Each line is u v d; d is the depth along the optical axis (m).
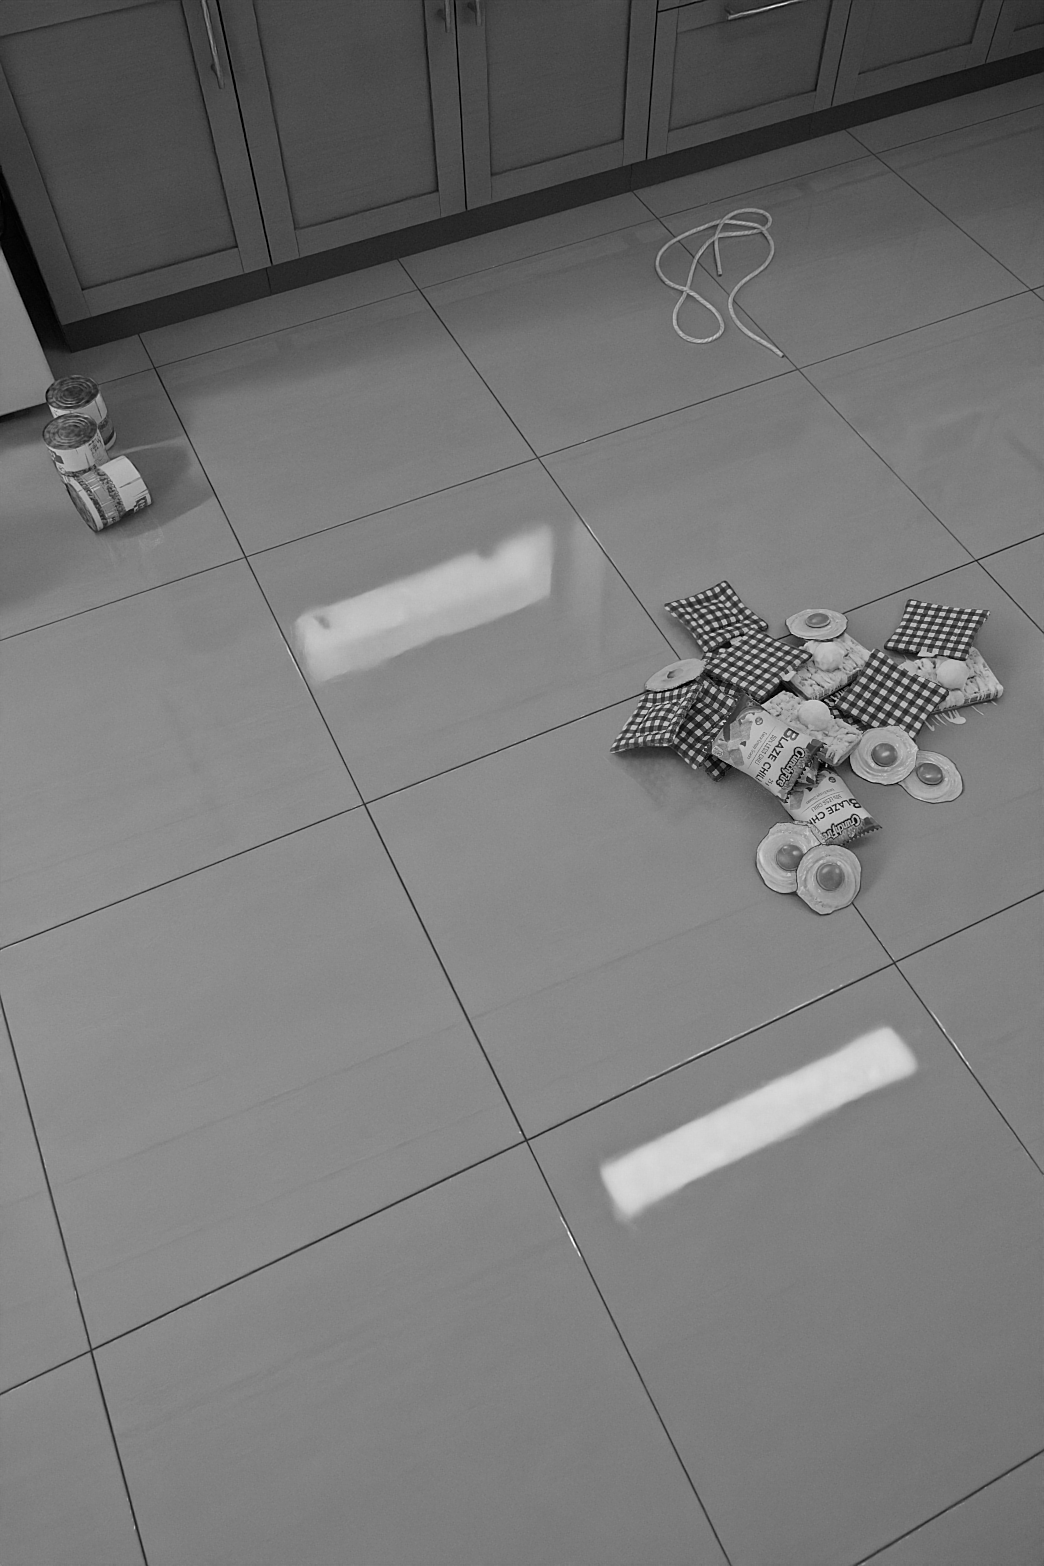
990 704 2.062
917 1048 1.730
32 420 2.478
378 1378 1.504
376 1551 1.404
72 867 1.905
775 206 2.866
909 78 2.930
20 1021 1.765
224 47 2.202
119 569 2.250
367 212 2.573
